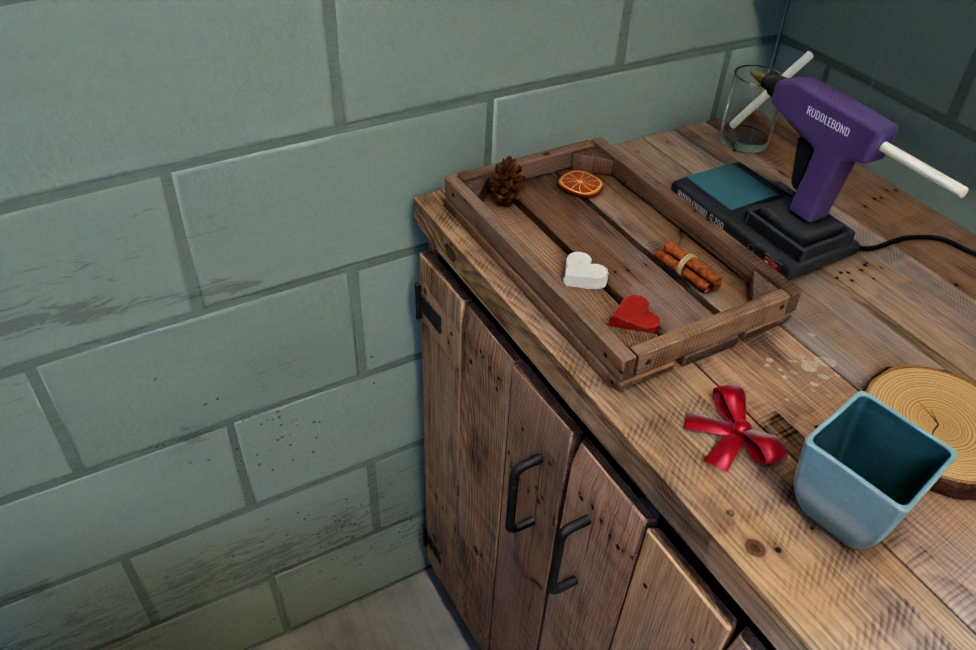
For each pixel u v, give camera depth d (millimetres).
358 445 1266
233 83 816
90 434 990
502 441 983
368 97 903
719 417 731
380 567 1519
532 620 1090
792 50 1165
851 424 651
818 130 830
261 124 859
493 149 1040
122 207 836
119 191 824
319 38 833
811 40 1130
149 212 855
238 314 995
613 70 1062
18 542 1037
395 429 1288
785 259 883
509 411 940
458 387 1064
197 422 1068
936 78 981
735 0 1091
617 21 1014
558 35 982
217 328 992
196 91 801
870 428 640
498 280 873
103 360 936
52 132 753
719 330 768
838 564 616
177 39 761
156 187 842
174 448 1077
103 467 1036
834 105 804
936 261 930
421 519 1489
